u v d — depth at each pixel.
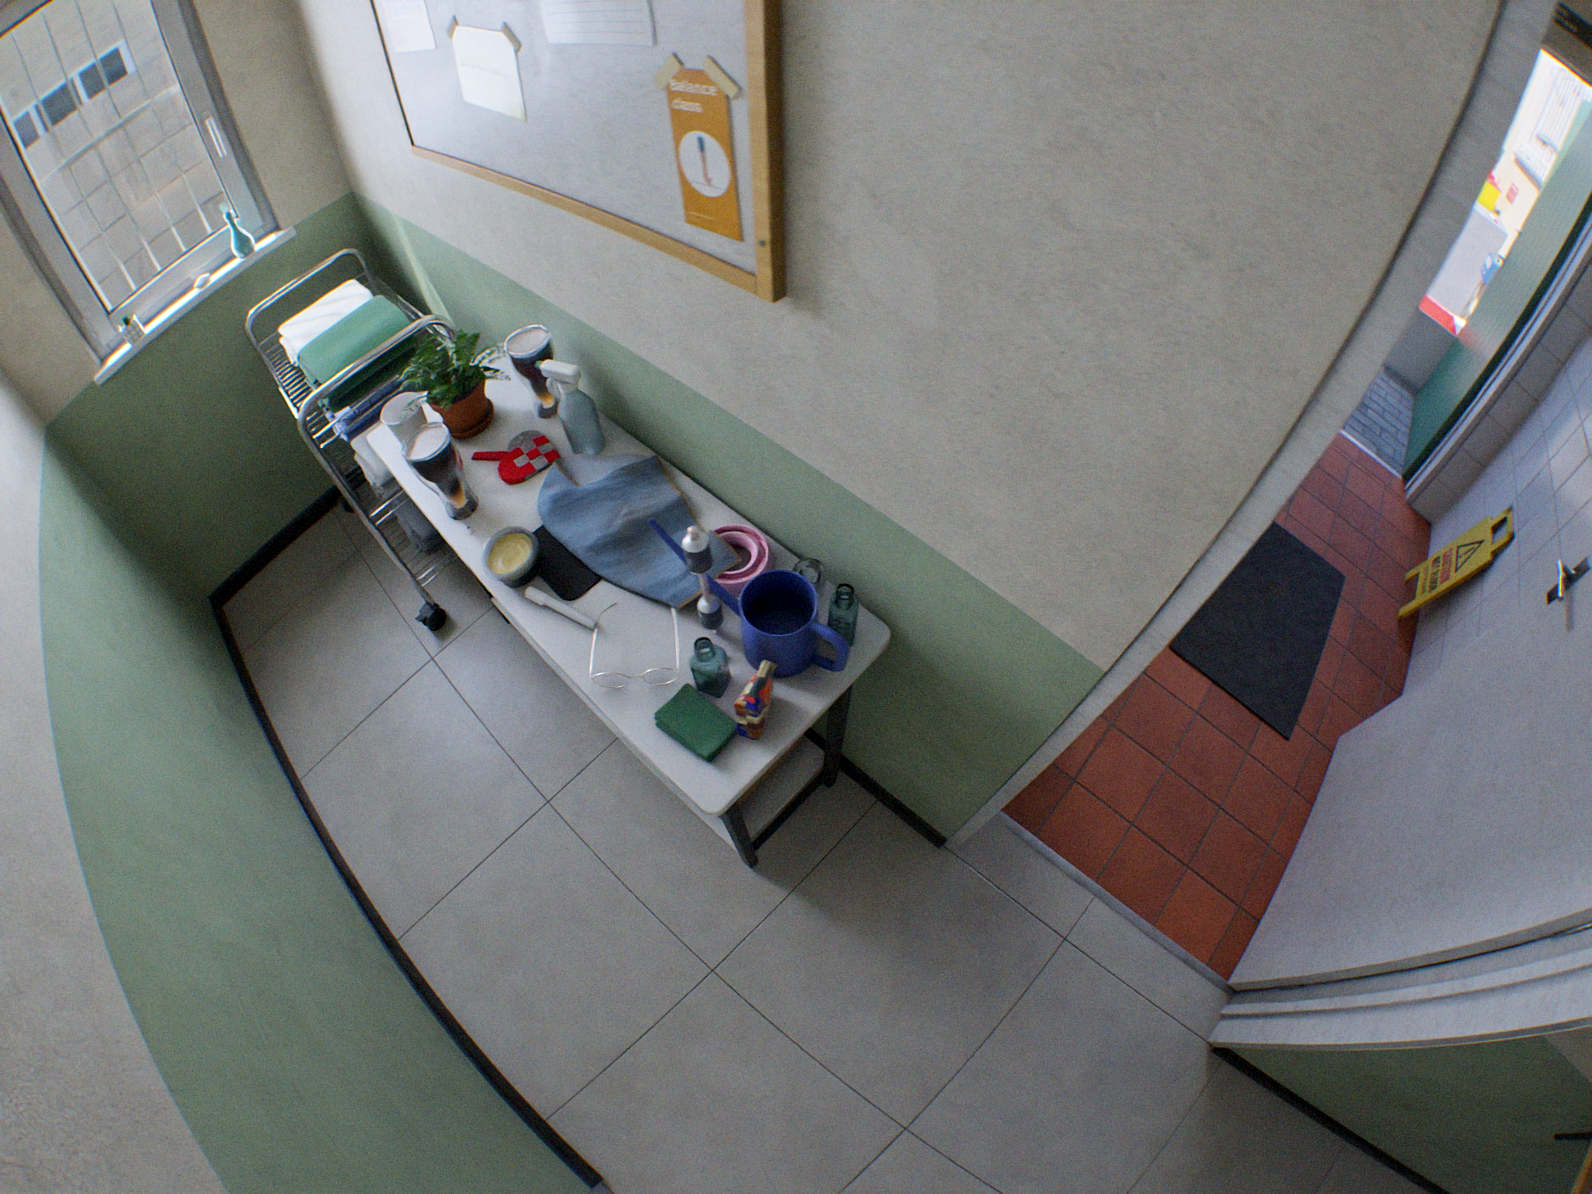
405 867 1.535
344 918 1.282
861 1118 1.236
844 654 0.885
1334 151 0.251
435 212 1.223
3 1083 0.189
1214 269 0.366
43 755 0.596
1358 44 0.195
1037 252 0.460
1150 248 0.391
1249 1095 1.158
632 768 1.708
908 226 0.526
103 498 1.352
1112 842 1.576
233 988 0.708
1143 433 0.501
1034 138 0.391
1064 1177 1.112
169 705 1.157
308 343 1.351
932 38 0.379
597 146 0.698
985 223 0.473
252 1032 0.665
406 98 0.926
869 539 0.915
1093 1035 1.311
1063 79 0.343
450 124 0.890
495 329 1.423
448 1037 1.235
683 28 0.488
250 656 1.860
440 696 1.807
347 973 1.089
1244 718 1.740
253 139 1.206
